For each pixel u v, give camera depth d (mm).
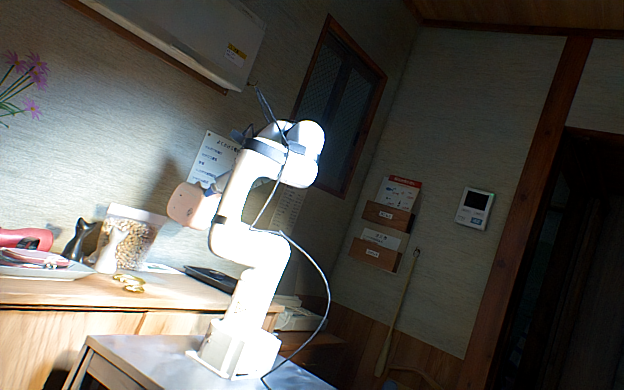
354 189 2438
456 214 2217
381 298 2296
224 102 1651
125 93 1376
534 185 2122
